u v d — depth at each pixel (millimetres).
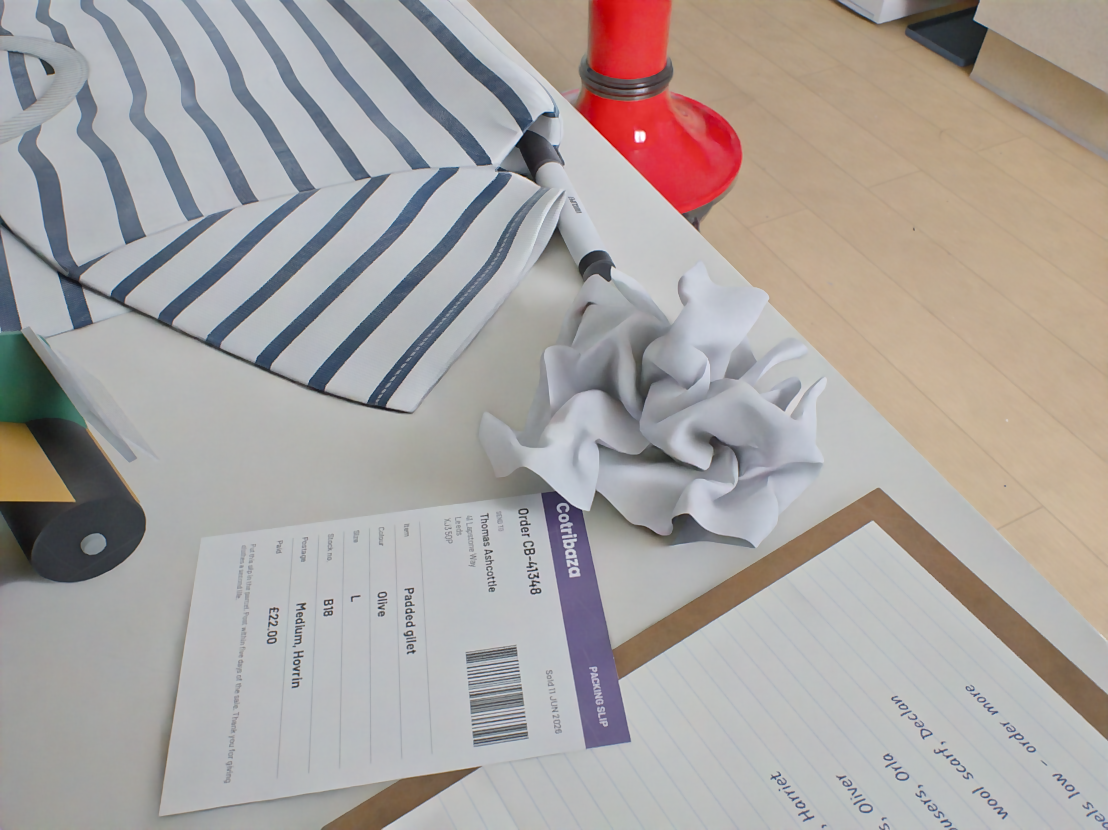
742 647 300
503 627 305
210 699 289
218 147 496
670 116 1659
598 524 338
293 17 599
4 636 308
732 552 329
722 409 316
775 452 320
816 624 306
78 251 437
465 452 362
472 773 272
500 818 264
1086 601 1166
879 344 1493
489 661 297
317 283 425
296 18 598
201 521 340
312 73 546
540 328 411
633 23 1492
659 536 334
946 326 1521
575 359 351
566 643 301
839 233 1697
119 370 394
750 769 273
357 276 428
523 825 262
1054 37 1806
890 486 349
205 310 414
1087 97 1854
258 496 348
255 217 454
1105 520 1252
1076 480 1299
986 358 1469
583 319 366
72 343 406
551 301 424
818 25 2282
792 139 1920
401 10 547
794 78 2098
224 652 301
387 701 288
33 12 607
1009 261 1638
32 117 514
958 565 322
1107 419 1378
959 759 275
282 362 392
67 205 462
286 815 268
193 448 364
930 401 1405
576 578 318
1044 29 1819
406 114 509
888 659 297
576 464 332
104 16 602
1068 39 1780
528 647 300
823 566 321
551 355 356
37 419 324
